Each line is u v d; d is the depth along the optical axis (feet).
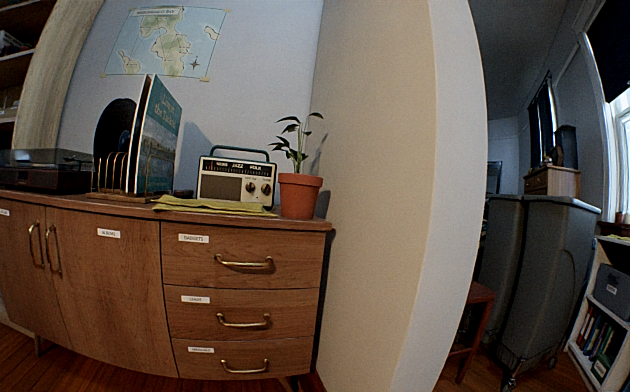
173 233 1.419
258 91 2.891
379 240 1.345
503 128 11.559
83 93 1.816
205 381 2.087
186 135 2.601
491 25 4.789
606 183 2.046
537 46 4.307
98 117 2.019
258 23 2.741
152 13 2.056
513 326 2.063
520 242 2.429
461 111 1.007
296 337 1.862
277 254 1.725
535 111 6.657
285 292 1.777
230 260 1.594
